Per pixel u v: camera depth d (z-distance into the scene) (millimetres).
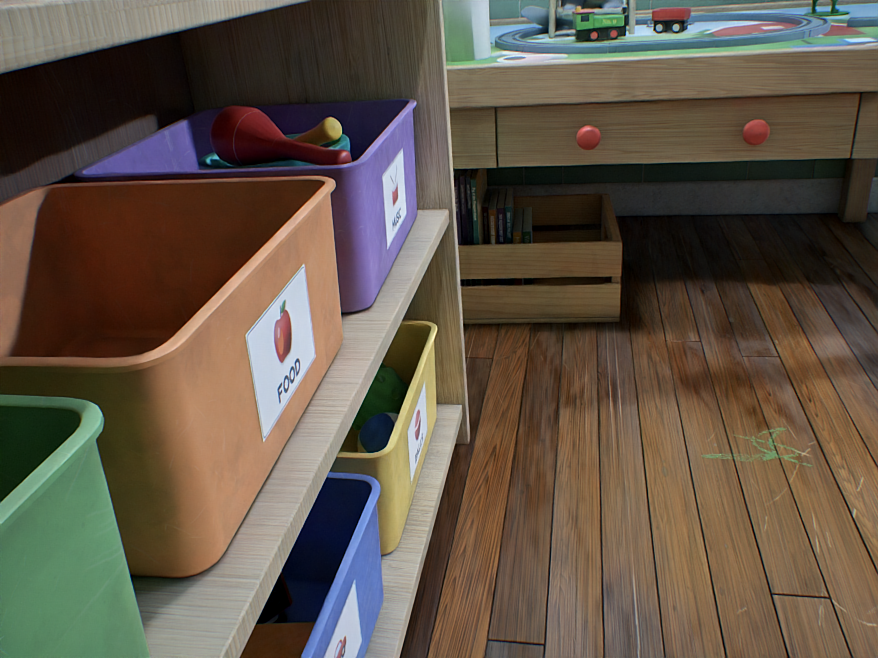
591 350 1356
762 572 866
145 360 345
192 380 380
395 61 898
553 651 790
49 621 282
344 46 900
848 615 805
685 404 1182
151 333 688
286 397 513
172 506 389
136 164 774
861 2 1663
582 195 1642
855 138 1129
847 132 1125
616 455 1079
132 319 687
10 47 228
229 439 426
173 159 847
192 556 407
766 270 1612
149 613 396
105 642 317
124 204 641
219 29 916
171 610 396
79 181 747
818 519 936
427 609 852
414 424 899
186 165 876
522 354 1361
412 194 901
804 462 1036
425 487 934
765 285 1546
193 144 894
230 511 431
